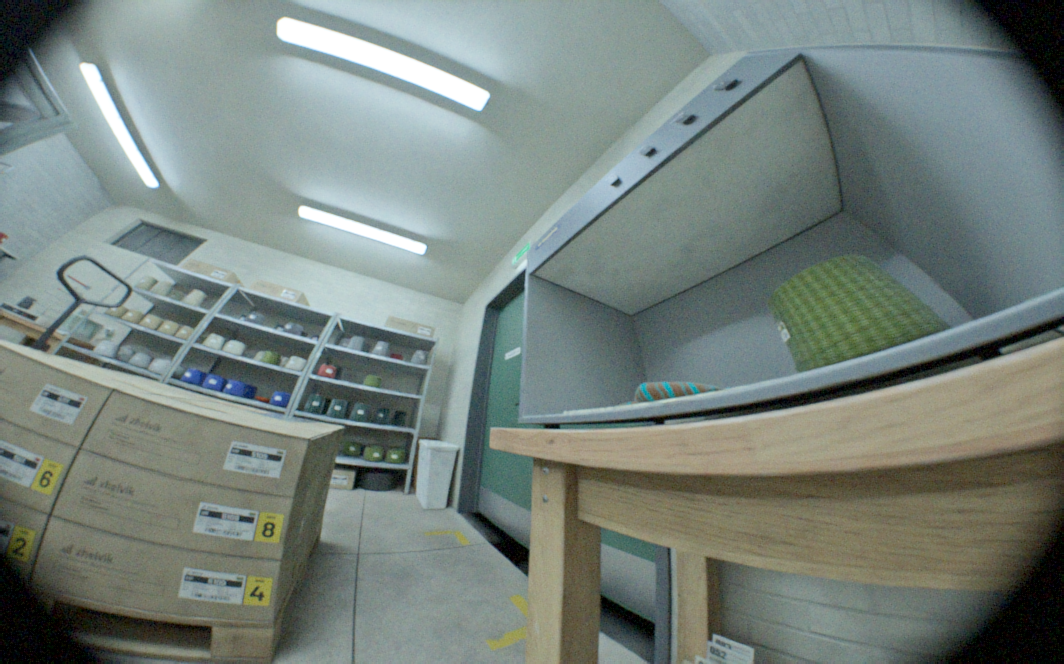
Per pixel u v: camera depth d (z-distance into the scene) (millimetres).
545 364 437
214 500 264
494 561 753
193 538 188
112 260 1072
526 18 691
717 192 314
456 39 797
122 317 877
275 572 240
